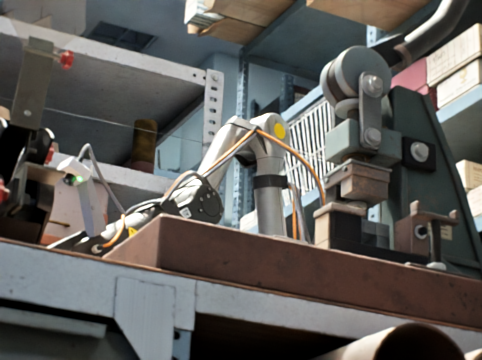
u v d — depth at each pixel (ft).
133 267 3.583
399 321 3.975
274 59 13.324
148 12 15.147
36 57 4.196
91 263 3.520
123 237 5.275
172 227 3.710
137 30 15.597
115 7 15.058
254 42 12.868
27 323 3.328
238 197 12.365
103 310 3.486
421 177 4.947
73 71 7.651
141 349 3.494
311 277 3.890
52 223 6.259
